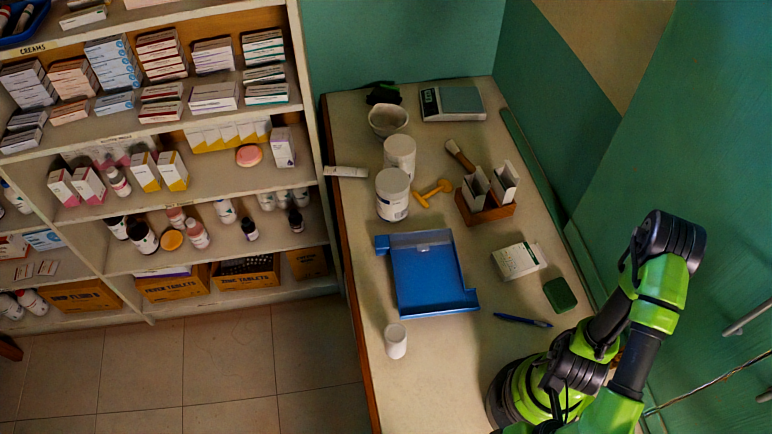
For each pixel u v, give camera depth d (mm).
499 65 1388
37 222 1201
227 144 1375
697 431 646
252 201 1676
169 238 1545
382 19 1228
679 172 646
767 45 447
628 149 771
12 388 1618
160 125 1034
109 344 1776
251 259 1825
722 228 570
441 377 874
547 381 518
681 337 681
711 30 527
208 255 1529
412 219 1107
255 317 1888
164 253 1529
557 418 467
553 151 1135
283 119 1439
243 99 1088
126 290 1635
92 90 1095
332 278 1855
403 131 1293
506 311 962
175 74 1130
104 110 1053
